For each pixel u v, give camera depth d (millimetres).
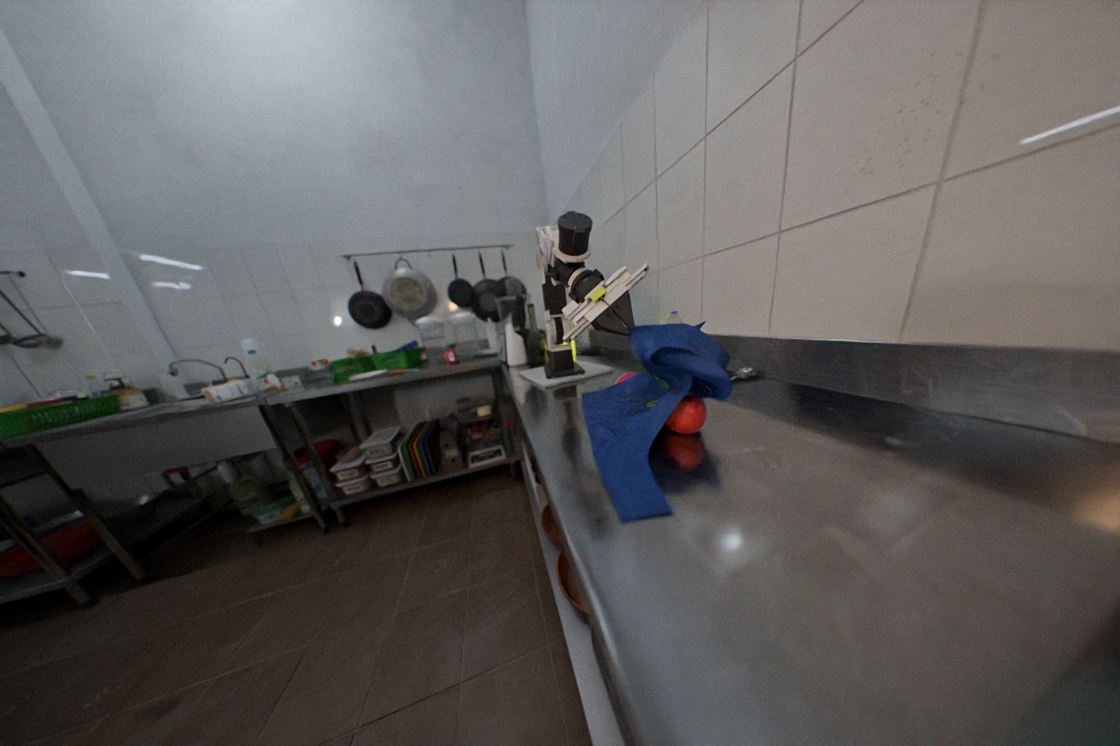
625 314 411
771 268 524
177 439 1075
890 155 343
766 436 322
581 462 322
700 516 216
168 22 1179
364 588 1033
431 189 1681
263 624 927
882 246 368
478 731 619
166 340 1453
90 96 1161
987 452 239
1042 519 169
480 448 1626
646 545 196
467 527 1310
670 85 667
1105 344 236
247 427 1145
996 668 108
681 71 627
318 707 690
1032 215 258
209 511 1569
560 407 529
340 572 1122
